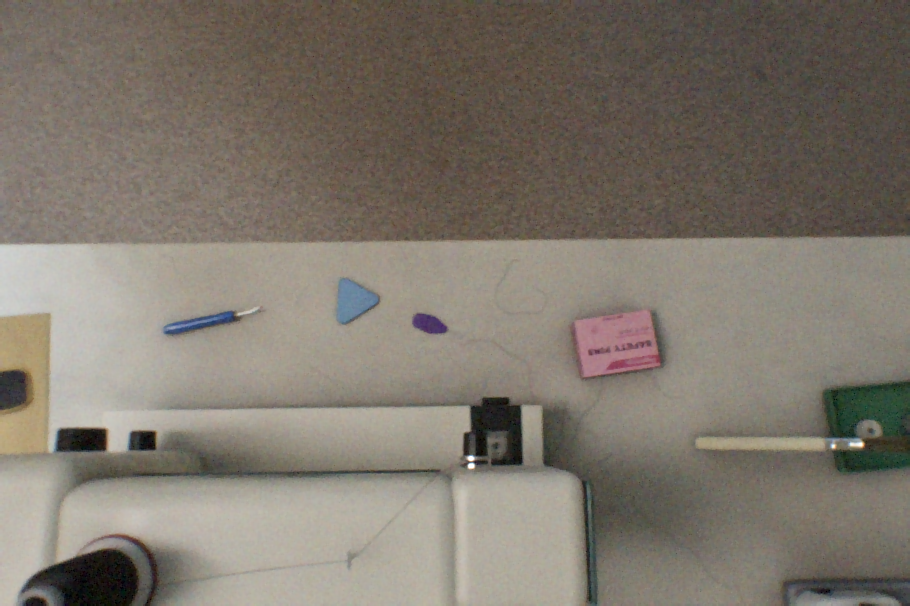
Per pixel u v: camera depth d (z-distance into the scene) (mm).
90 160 1550
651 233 1532
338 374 713
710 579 682
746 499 695
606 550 685
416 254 736
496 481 406
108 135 1560
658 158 1563
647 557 685
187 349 716
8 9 1612
